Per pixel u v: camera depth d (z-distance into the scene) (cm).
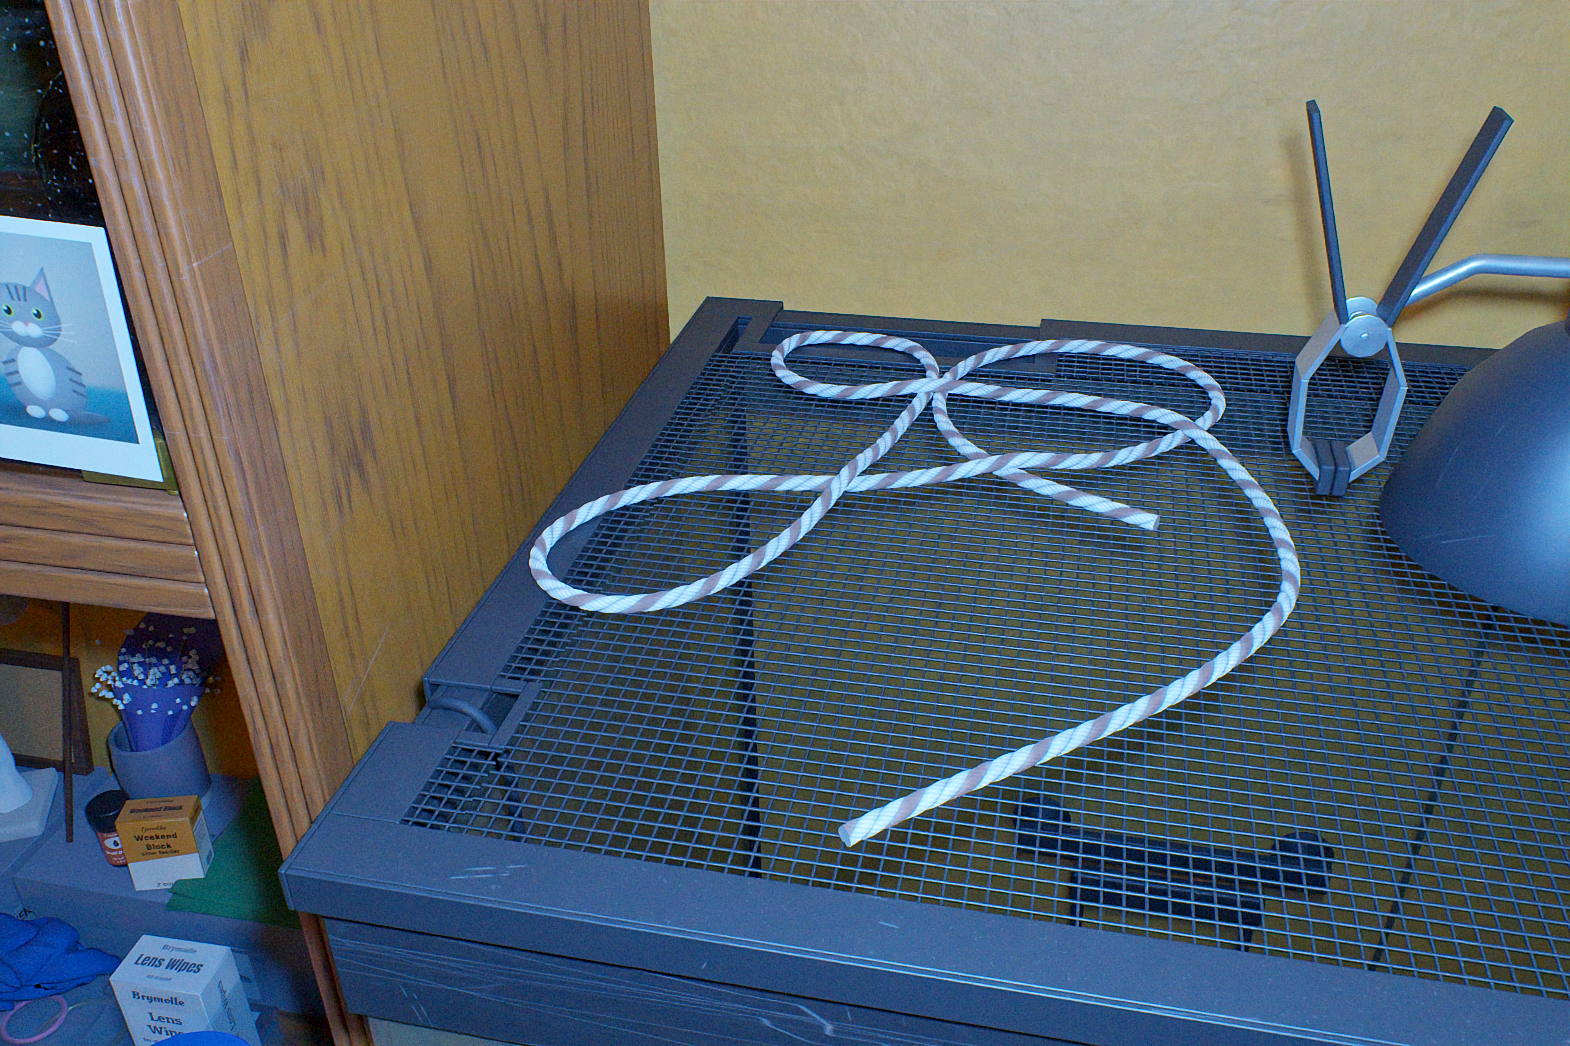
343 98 46.8
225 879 112.9
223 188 40.8
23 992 102.8
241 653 46.8
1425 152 77.2
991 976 36.4
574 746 45.0
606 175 73.0
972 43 79.6
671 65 84.1
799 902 38.8
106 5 35.6
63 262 40.9
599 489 60.1
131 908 113.3
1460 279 51.1
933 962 36.8
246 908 110.3
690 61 83.7
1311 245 81.2
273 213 43.4
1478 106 75.4
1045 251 84.9
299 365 45.7
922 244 86.4
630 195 77.1
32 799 120.8
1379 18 74.3
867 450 60.7
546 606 52.4
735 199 87.5
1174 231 82.5
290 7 43.2
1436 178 77.8
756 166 86.1
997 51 79.5
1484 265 50.6
